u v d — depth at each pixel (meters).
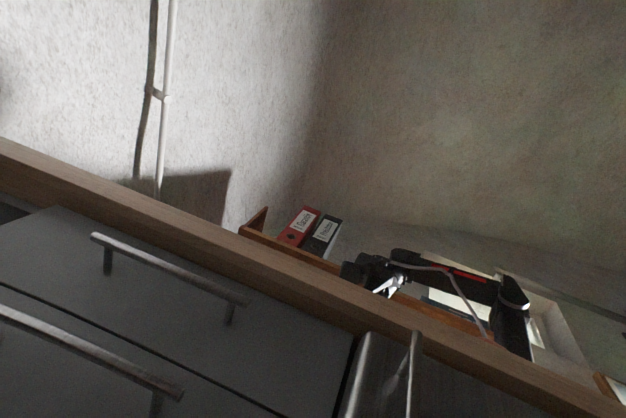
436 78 1.803
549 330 1.893
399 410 0.358
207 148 1.332
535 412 0.405
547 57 1.905
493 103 1.973
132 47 0.978
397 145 1.932
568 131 2.113
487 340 0.537
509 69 1.903
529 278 2.074
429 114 1.900
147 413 0.337
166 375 0.370
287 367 0.414
